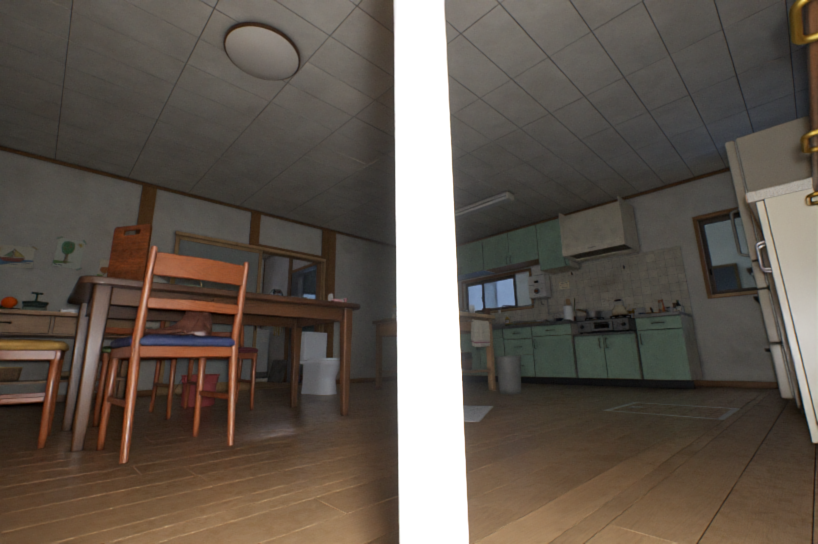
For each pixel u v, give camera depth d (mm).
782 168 2529
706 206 4668
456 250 6990
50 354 1770
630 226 5031
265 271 8130
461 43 2701
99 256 4269
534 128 3716
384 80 3045
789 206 1233
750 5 2443
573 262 5542
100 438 1644
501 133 3790
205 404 3232
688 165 4491
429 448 168
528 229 5982
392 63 2872
